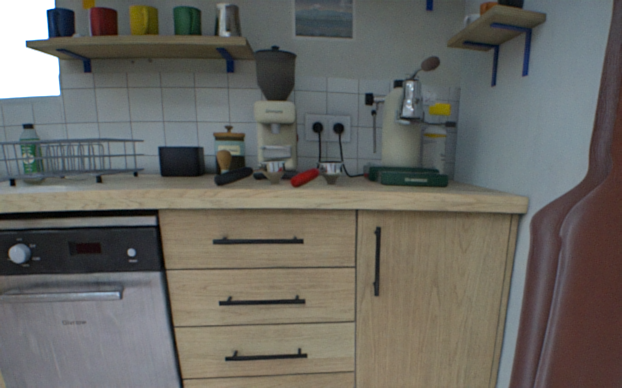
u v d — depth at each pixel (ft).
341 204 3.130
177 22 3.722
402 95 3.823
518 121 3.554
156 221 3.010
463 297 3.743
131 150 4.402
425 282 3.622
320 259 3.375
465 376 4.040
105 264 3.004
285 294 3.417
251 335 3.480
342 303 3.541
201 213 3.073
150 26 3.664
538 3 3.096
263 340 3.516
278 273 3.347
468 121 4.681
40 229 2.860
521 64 3.437
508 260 3.704
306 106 4.618
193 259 3.176
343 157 4.891
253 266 3.288
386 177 3.729
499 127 3.922
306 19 4.324
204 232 3.125
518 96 3.526
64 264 2.939
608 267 2.176
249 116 4.536
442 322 3.788
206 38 3.621
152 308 3.201
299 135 4.711
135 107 4.262
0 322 2.982
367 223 3.349
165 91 4.272
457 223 3.495
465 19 3.671
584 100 2.657
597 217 2.168
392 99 4.049
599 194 2.147
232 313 3.384
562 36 2.832
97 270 3.008
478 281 3.717
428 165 4.791
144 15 3.526
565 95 2.860
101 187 2.968
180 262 3.164
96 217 2.903
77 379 3.267
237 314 3.395
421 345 3.827
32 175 3.190
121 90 4.174
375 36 4.524
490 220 3.542
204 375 3.519
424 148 4.774
